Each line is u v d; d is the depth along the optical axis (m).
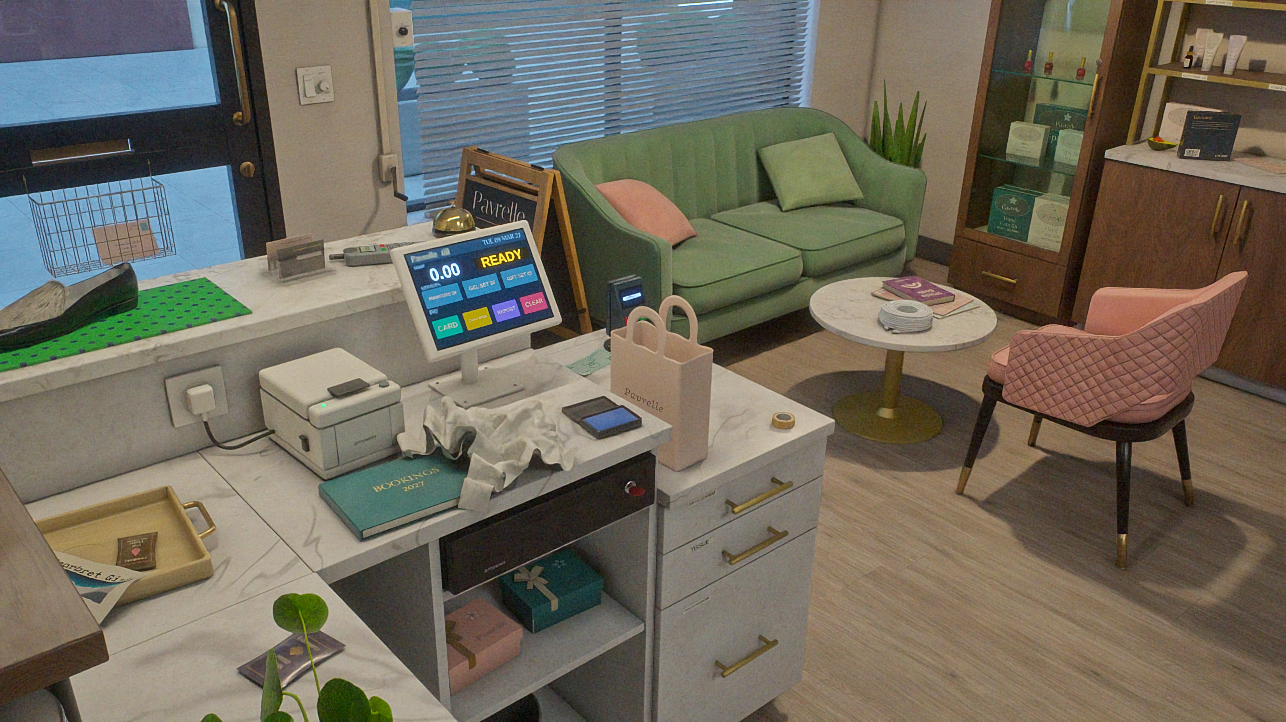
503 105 3.976
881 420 3.696
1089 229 4.352
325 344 1.761
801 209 4.542
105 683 1.200
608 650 2.108
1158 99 4.282
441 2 3.663
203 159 3.274
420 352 1.893
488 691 1.804
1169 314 2.686
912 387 3.987
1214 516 3.220
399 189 3.744
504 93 3.945
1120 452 2.919
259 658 1.231
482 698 1.789
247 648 1.256
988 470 3.438
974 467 3.453
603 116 4.294
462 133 3.895
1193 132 3.936
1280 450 3.603
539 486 1.618
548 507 1.664
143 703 1.173
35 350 1.519
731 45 4.647
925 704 2.460
